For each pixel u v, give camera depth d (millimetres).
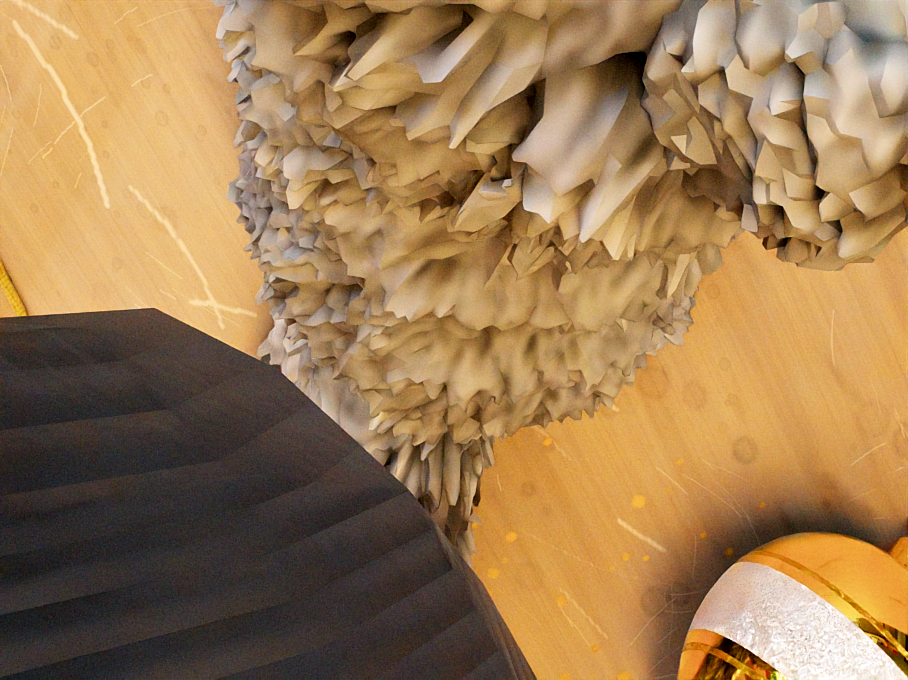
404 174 236
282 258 326
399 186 238
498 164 223
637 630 478
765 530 458
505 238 280
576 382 331
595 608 475
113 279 441
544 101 209
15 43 413
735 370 437
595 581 471
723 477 452
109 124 421
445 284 302
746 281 425
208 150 422
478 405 357
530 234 238
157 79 414
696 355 436
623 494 457
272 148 297
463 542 437
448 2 199
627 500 458
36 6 409
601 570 469
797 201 194
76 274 441
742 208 210
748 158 194
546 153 211
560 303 295
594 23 200
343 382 397
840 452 445
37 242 438
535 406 353
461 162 227
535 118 212
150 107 418
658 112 204
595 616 477
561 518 463
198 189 427
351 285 324
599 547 466
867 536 456
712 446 448
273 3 222
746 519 457
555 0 201
